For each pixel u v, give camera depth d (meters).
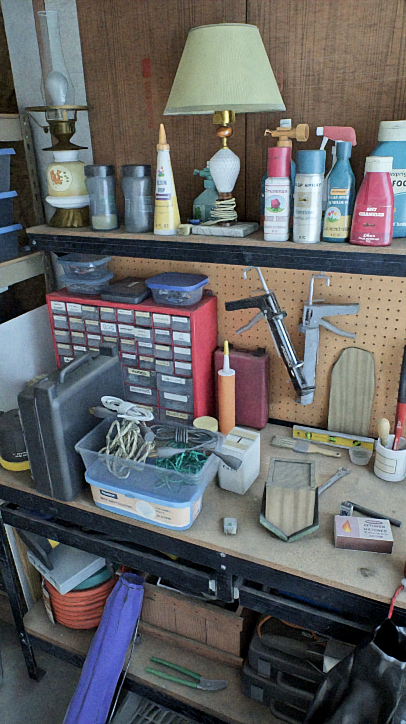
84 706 1.456
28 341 1.718
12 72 1.570
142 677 1.514
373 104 1.214
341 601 1.069
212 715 1.431
